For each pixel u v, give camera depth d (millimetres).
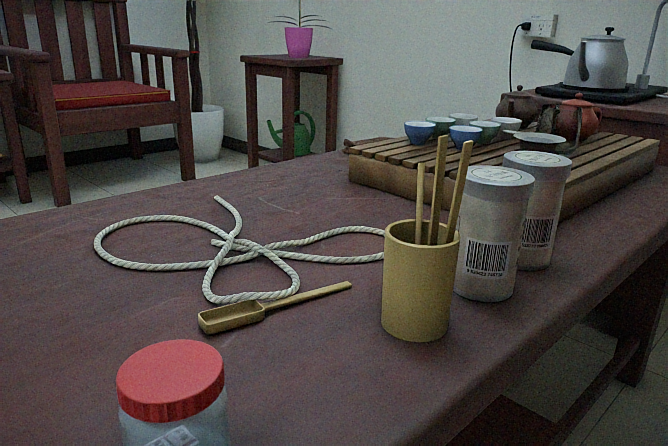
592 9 1646
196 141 2899
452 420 406
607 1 1611
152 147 3135
